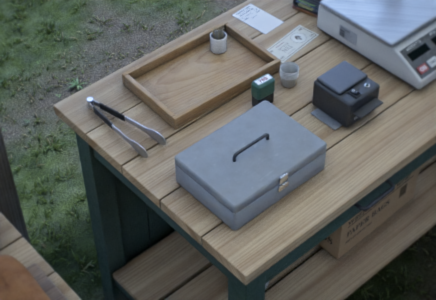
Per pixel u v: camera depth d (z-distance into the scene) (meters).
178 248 2.556
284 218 1.823
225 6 3.841
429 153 2.134
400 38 2.093
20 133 3.268
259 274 1.752
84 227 2.931
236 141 1.879
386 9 2.178
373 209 2.507
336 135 2.003
